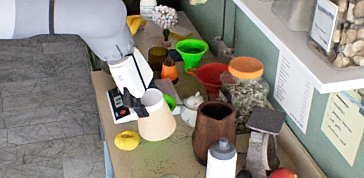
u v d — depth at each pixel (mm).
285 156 1480
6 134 2900
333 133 1250
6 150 2780
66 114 3081
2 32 982
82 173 2634
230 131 1368
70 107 3146
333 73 920
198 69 1753
